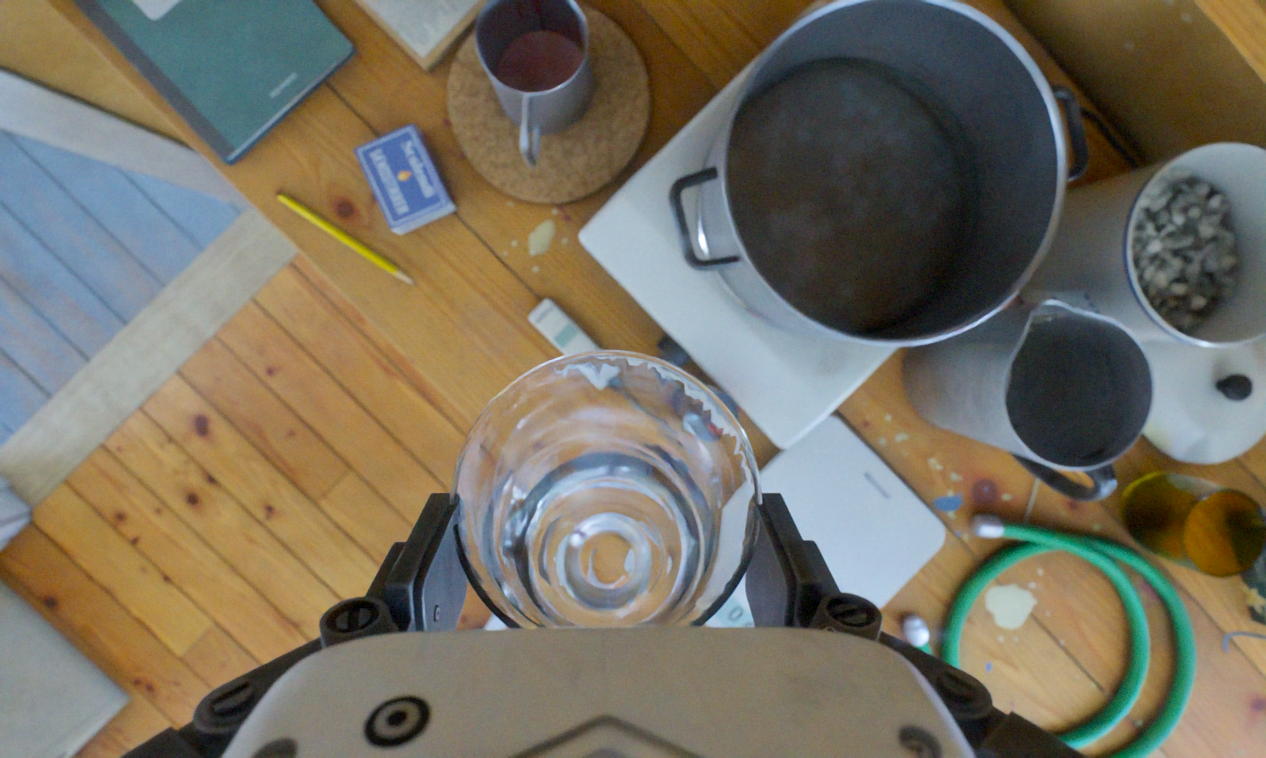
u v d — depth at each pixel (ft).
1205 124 1.923
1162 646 2.188
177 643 4.942
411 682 0.314
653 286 1.881
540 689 0.310
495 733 0.287
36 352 4.803
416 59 1.955
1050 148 1.442
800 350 1.879
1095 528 2.157
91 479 4.860
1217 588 2.189
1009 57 1.430
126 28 1.902
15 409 4.813
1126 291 1.666
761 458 2.094
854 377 1.890
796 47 1.533
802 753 0.283
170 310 4.832
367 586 4.994
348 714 0.297
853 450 2.047
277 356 4.887
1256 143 1.847
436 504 0.540
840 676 0.326
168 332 4.838
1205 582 2.186
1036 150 1.487
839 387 1.889
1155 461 2.159
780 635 0.351
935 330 1.460
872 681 0.325
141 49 1.906
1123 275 1.655
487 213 2.019
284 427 4.913
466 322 2.030
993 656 2.160
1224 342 1.650
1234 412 2.087
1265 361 2.100
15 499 4.804
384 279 2.013
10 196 4.748
